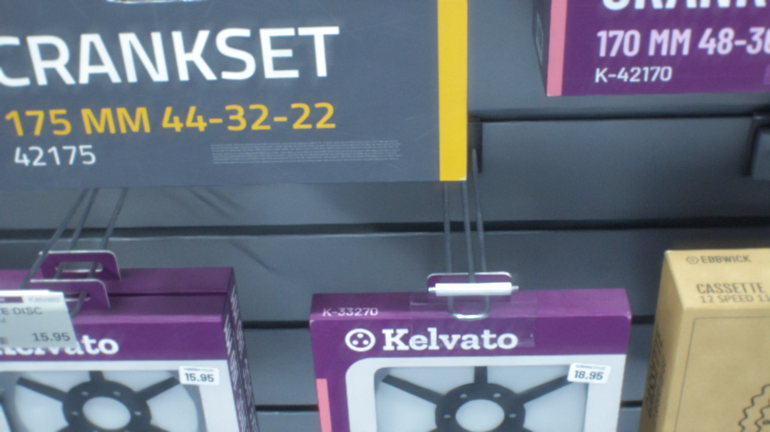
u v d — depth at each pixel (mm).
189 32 511
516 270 841
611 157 777
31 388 693
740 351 653
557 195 798
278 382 921
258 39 513
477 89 748
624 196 797
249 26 509
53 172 561
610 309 639
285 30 509
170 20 508
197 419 708
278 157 552
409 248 832
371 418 692
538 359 658
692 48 606
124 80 528
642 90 623
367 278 851
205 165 556
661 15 594
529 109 770
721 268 665
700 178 786
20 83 530
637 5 591
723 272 662
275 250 837
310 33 510
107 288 677
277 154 551
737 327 642
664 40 603
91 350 664
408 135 542
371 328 647
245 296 865
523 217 811
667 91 623
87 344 661
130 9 505
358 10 502
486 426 704
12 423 713
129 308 660
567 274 842
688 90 622
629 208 803
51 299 562
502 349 654
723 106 763
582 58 612
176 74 525
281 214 816
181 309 657
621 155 776
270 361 907
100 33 513
